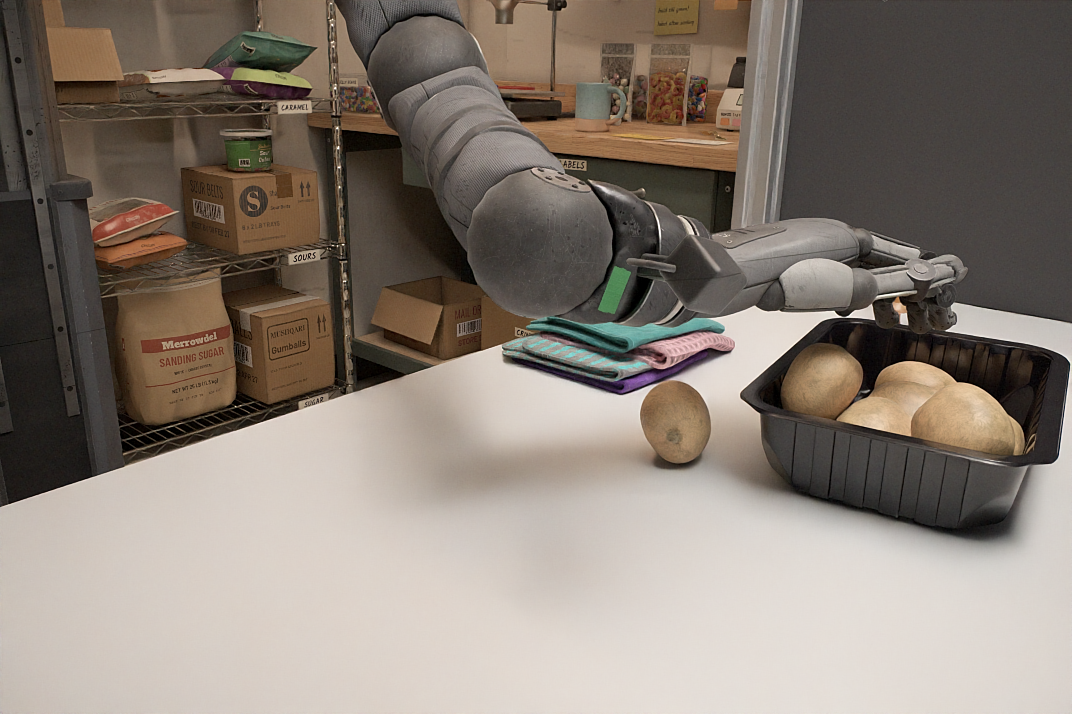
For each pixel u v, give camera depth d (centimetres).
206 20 233.5
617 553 43.2
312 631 36.9
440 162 51.1
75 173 217.9
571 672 34.8
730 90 213.1
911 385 53.4
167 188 236.0
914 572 42.2
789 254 46.6
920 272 47.4
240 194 217.0
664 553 43.3
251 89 213.9
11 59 75.9
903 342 62.6
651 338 65.5
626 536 44.8
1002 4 81.9
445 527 45.3
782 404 51.1
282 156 259.4
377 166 285.9
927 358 61.9
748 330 79.7
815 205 97.8
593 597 39.6
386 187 290.6
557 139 200.3
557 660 35.4
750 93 95.4
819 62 93.9
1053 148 81.9
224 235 223.2
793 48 94.1
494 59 296.8
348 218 270.8
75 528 44.4
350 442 54.9
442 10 68.8
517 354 69.1
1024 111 82.7
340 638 36.5
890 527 46.2
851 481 47.0
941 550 44.1
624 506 47.8
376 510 46.8
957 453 42.4
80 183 82.4
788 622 38.2
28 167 78.8
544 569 41.7
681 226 45.3
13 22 75.3
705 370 69.1
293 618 37.7
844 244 47.5
